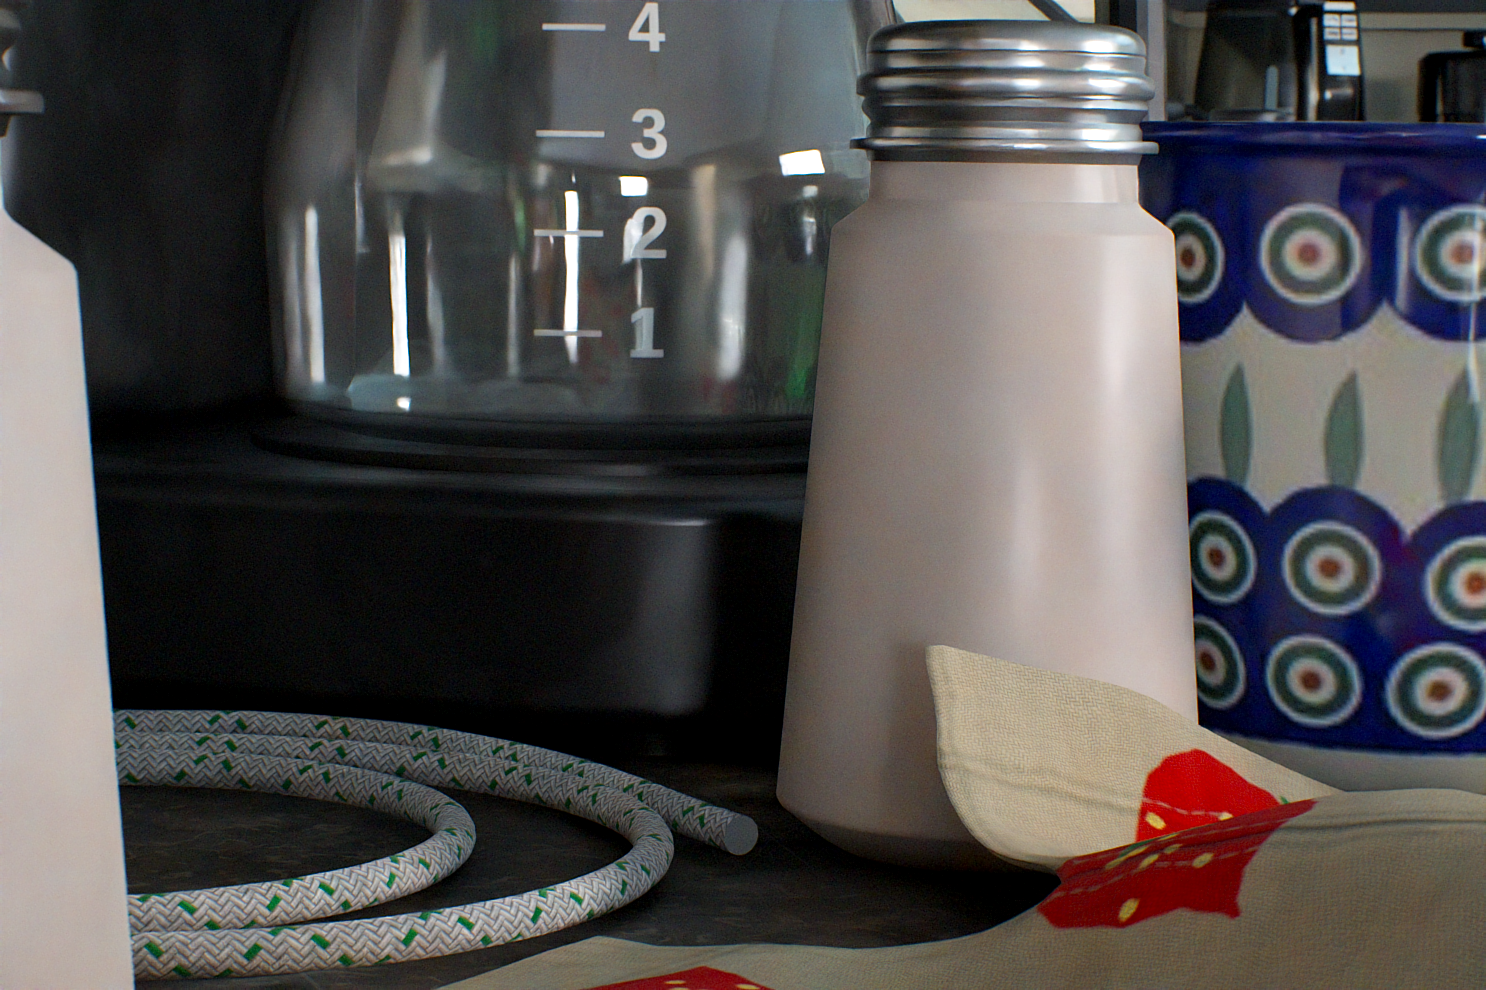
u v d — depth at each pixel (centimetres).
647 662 50.3
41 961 21.6
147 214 58.0
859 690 42.9
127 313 57.4
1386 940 31.2
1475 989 29.8
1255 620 48.2
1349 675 47.6
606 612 50.3
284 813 46.7
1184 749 42.6
